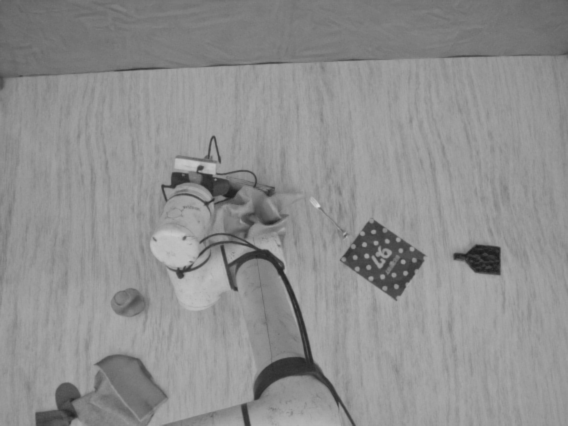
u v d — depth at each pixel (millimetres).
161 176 1824
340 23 1739
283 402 855
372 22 1744
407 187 1822
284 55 1889
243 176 1826
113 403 1631
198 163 1365
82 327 1706
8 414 1642
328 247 1772
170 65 1904
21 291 1731
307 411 842
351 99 1895
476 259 1752
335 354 1694
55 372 1673
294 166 1836
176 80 1907
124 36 1748
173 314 1718
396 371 1683
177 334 1704
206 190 1376
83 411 1636
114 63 1880
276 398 866
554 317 1725
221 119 1873
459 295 1739
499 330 1714
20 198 1803
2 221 1784
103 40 1758
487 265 1749
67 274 1745
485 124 1877
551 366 1689
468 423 1648
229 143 1853
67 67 1877
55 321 1710
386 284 1744
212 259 1350
